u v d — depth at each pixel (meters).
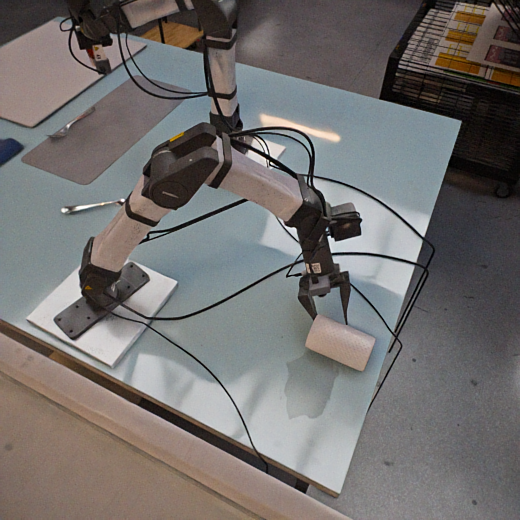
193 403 0.790
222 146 0.666
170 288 0.931
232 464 0.726
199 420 0.771
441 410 1.677
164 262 0.998
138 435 0.754
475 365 1.801
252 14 3.997
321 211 0.756
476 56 2.232
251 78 1.537
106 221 1.076
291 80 1.534
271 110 1.410
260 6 4.118
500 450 1.588
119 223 0.724
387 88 2.332
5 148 1.214
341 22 3.928
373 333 0.891
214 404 0.790
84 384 0.808
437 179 1.207
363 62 3.455
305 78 3.274
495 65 2.176
